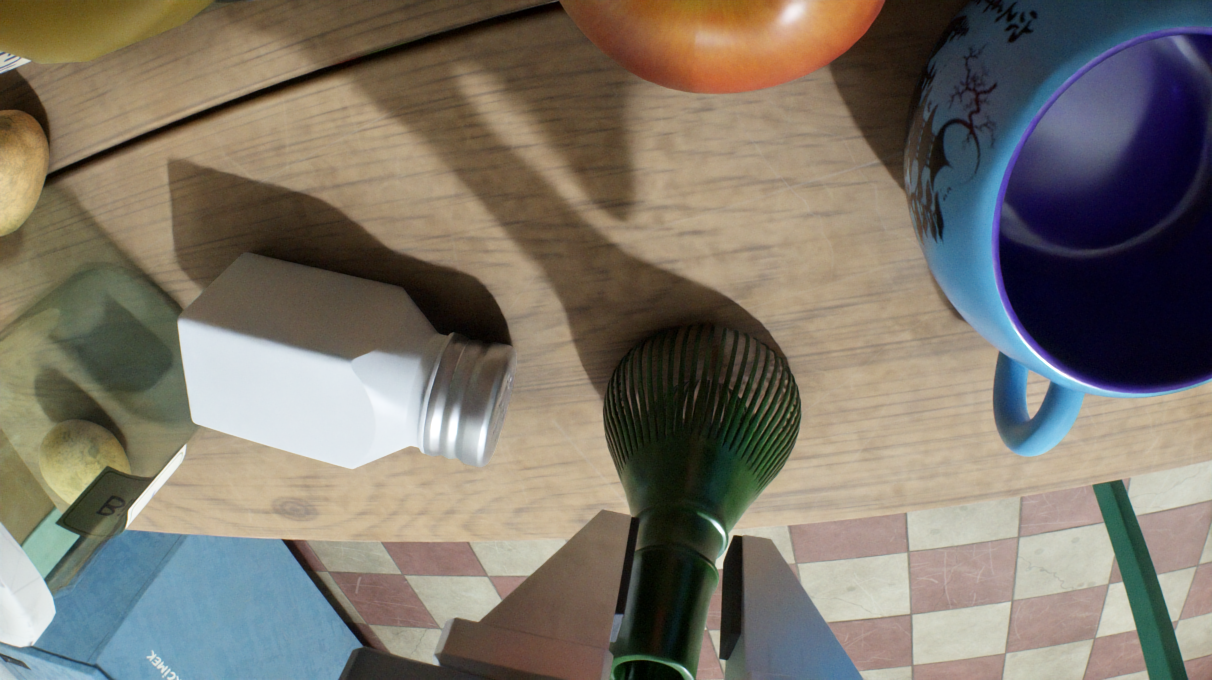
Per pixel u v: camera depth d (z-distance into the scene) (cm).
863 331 23.4
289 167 24.2
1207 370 15.1
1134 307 19.1
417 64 21.7
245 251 26.2
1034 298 19.9
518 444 28.2
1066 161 18.9
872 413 24.8
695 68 14.6
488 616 14.2
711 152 21.5
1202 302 17.6
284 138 23.7
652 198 22.5
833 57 15.0
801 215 21.9
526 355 26.1
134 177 25.6
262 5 21.6
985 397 23.7
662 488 20.1
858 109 20.1
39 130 24.3
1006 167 13.8
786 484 26.9
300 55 22.2
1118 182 18.9
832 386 24.5
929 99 15.8
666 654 15.7
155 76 23.5
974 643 145.1
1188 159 18.0
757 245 22.6
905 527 131.5
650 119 21.4
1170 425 22.8
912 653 149.5
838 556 137.6
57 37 9.9
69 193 26.6
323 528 33.2
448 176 23.4
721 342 22.9
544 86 21.4
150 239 26.9
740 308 23.8
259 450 31.4
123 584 121.4
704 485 20.0
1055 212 19.7
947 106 15.1
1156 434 23.1
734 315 23.9
